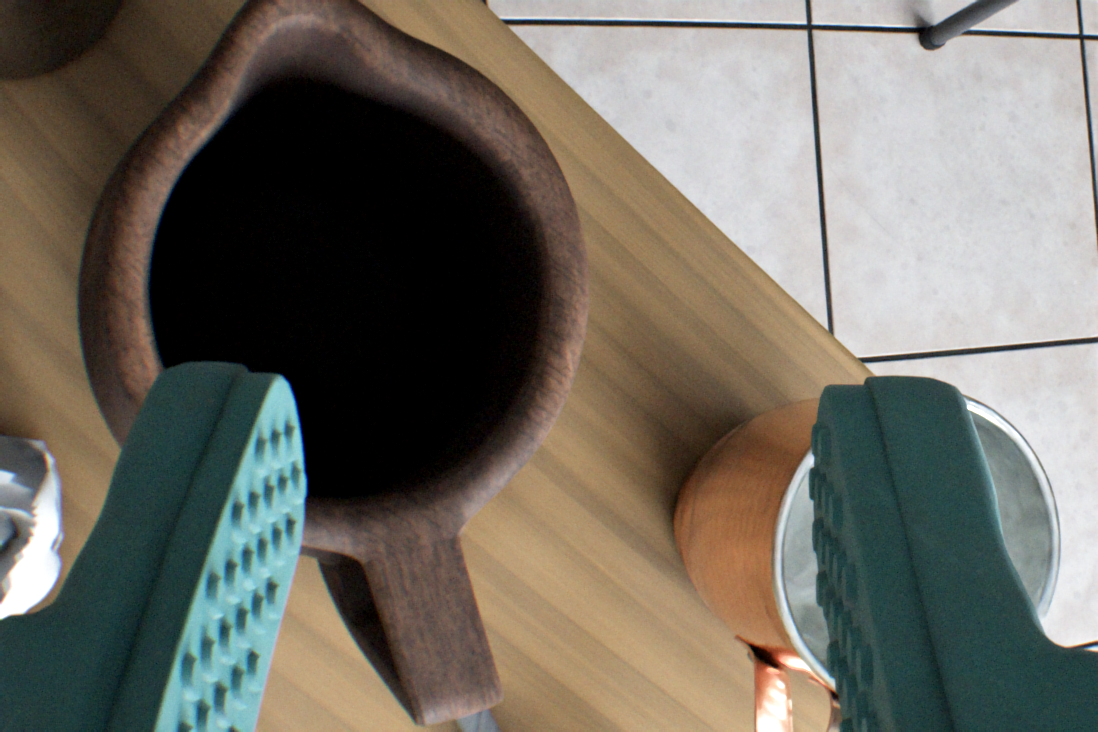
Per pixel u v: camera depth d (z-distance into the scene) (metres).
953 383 1.414
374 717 0.444
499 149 0.308
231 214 0.427
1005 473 0.448
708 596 0.450
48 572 0.386
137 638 0.079
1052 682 0.086
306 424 0.434
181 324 0.417
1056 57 1.503
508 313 0.352
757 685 0.428
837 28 1.387
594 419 0.491
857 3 1.397
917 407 0.113
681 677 0.497
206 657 0.084
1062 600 1.455
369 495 0.299
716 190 1.314
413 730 0.449
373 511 0.292
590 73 1.265
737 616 0.430
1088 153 1.513
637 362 0.500
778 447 0.423
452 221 0.413
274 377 0.109
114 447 0.410
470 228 0.393
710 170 1.312
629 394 0.498
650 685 0.492
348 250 0.446
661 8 1.301
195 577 0.085
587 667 0.481
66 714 0.070
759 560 0.404
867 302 1.377
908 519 0.101
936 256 1.417
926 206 1.416
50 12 0.341
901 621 0.091
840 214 1.371
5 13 0.320
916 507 0.102
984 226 1.445
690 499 0.463
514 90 0.486
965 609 0.092
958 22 1.365
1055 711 0.084
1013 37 1.480
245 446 0.099
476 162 0.327
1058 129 1.497
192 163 0.385
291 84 0.327
